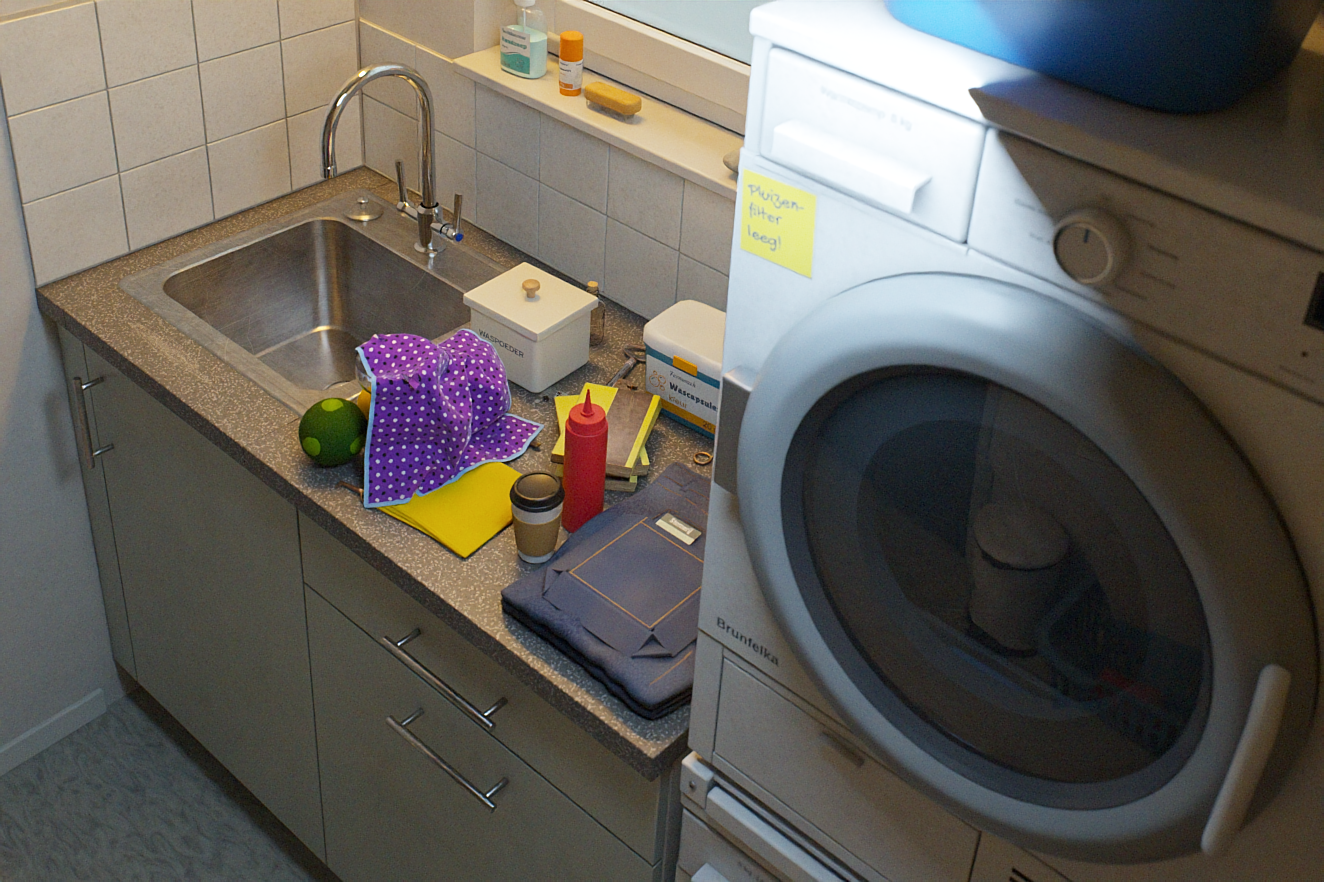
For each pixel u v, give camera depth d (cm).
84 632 248.5
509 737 172.5
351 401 186.9
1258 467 96.1
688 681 154.5
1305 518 95.0
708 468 192.8
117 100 216.1
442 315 231.5
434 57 236.9
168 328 210.7
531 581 165.8
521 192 233.7
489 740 175.9
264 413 195.1
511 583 170.6
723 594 137.6
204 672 229.4
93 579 245.9
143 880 229.2
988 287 103.4
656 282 219.5
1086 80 101.4
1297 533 95.8
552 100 216.8
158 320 212.3
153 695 248.2
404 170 235.5
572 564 165.3
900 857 133.7
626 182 216.4
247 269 234.7
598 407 174.7
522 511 168.8
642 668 154.4
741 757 144.7
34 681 243.7
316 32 241.1
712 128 212.9
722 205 204.9
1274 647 94.8
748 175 117.4
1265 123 99.8
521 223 236.4
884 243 110.6
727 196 197.7
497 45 234.0
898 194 104.3
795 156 109.5
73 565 241.5
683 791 152.0
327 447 182.0
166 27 218.3
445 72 236.3
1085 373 97.4
